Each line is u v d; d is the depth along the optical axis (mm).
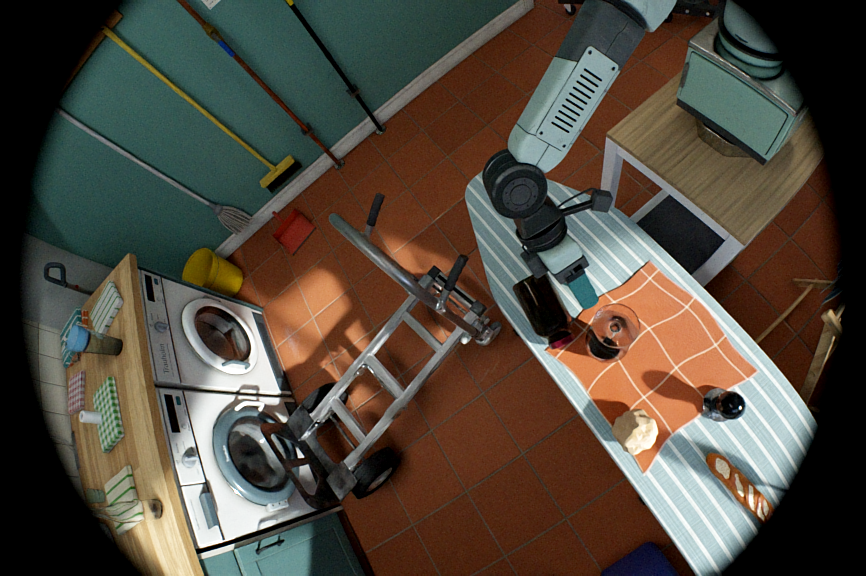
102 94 1434
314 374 2003
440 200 2078
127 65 1417
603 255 803
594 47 348
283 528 1324
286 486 1444
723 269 1450
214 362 1575
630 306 748
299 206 2475
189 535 966
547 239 477
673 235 1340
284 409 1841
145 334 1326
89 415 1145
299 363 2060
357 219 2252
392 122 2420
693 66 658
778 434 571
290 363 2082
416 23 2042
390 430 1748
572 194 875
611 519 1313
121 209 1896
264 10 1587
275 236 2410
